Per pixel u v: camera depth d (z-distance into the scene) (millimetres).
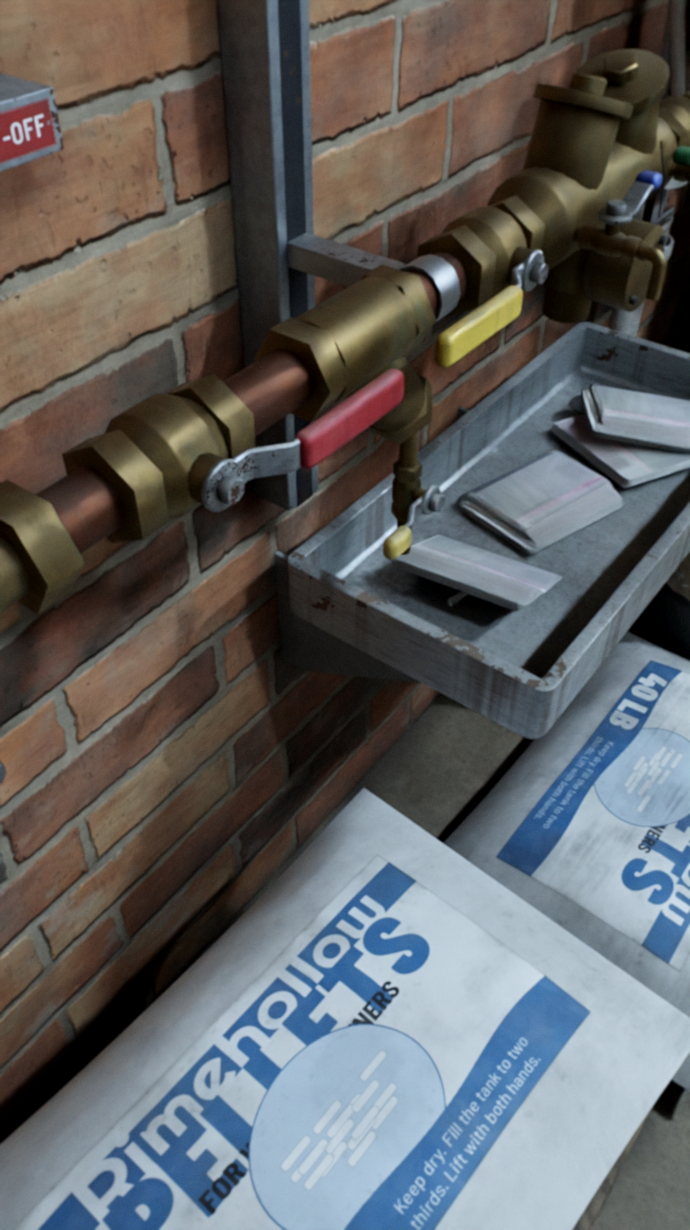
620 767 1230
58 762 794
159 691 868
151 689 857
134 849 946
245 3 593
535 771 1248
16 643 699
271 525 902
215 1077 763
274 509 895
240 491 493
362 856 931
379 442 1000
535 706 732
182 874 1046
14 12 506
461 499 958
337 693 1171
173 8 583
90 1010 1008
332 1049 779
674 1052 855
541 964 859
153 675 851
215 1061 773
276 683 1037
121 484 468
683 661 1413
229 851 1114
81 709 790
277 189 660
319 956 837
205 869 1085
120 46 564
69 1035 994
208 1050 780
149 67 586
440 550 854
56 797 812
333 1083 759
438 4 782
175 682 883
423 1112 745
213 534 835
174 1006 826
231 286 724
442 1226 701
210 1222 690
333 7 689
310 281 730
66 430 653
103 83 565
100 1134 738
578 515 936
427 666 784
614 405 1026
